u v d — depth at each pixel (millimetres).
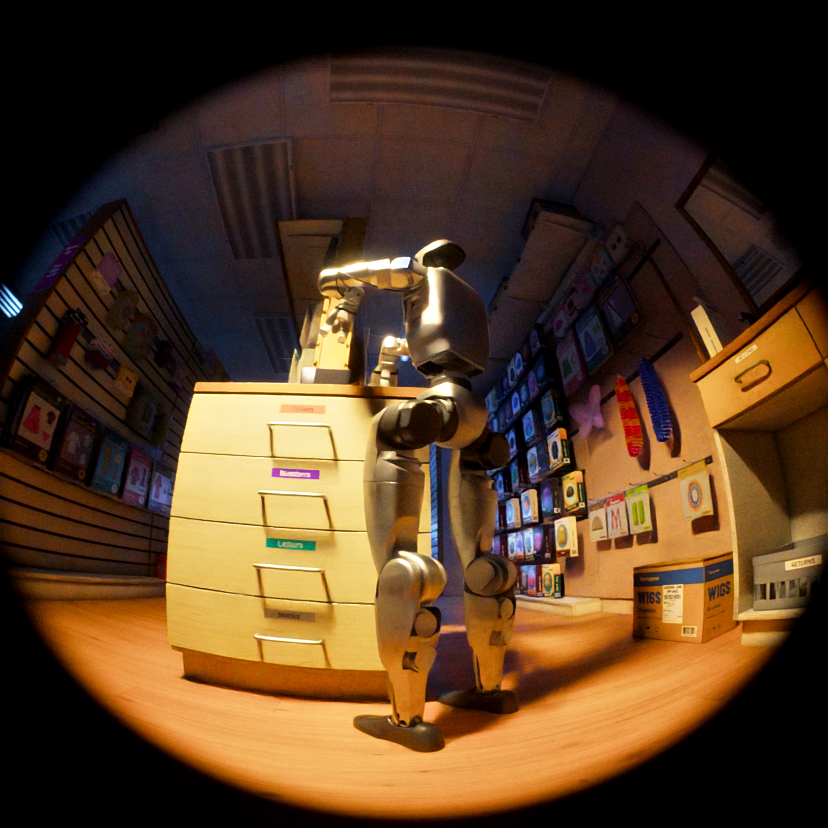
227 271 2959
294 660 674
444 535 4181
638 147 1318
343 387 948
